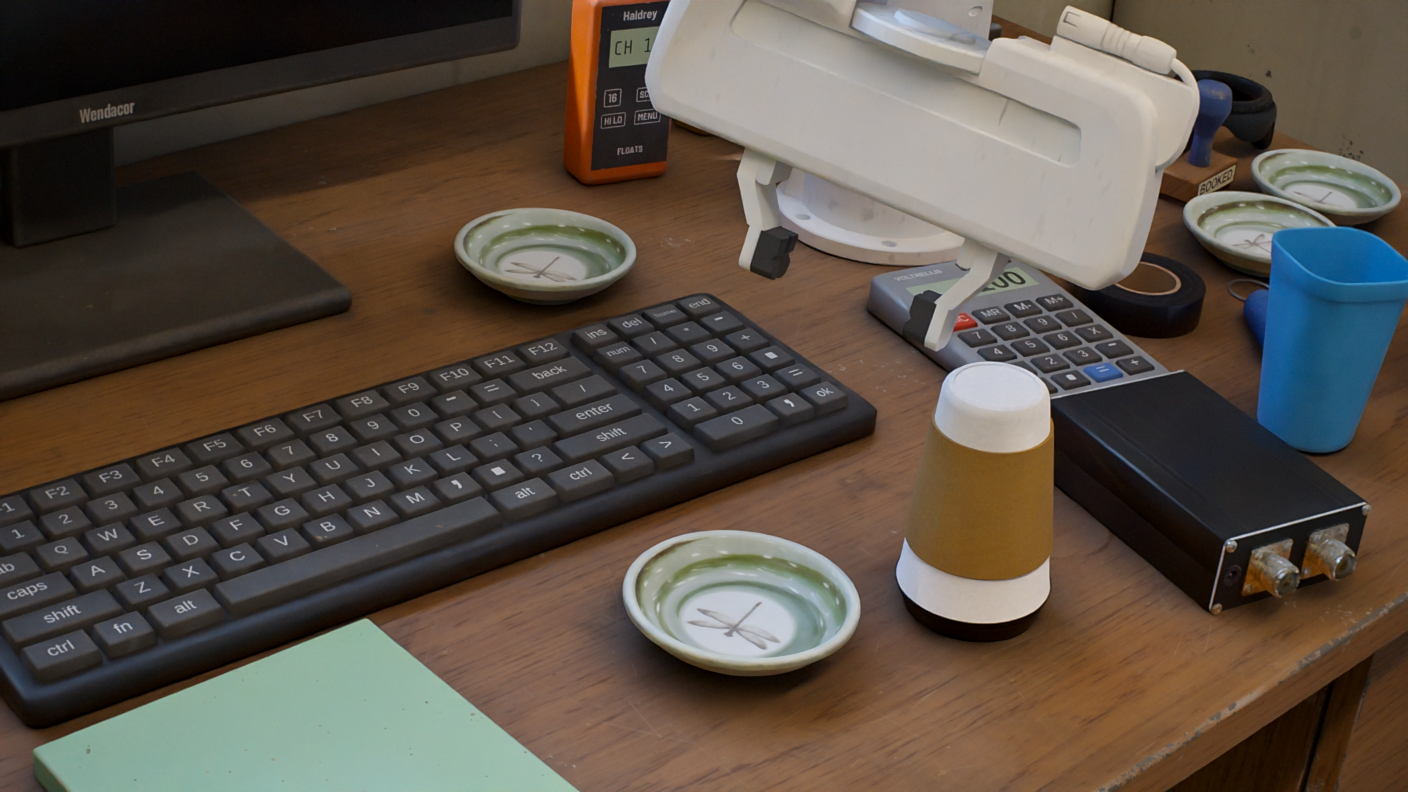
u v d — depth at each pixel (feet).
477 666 2.855
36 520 2.939
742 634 2.925
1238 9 5.916
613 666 2.883
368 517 3.014
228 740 2.594
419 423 3.239
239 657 2.806
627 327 3.555
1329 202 4.464
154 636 2.747
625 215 4.137
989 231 2.641
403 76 4.562
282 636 2.840
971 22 3.914
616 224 4.098
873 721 2.830
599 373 3.460
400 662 2.767
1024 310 3.792
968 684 2.920
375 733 2.636
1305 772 3.573
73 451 3.221
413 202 4.105
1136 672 2.977
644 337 3.534
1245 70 5.956
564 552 3.111
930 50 2.588
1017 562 2.941
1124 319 3.878
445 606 2.967
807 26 2.693
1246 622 3.110
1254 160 4.492
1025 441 2.873
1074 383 3.599
